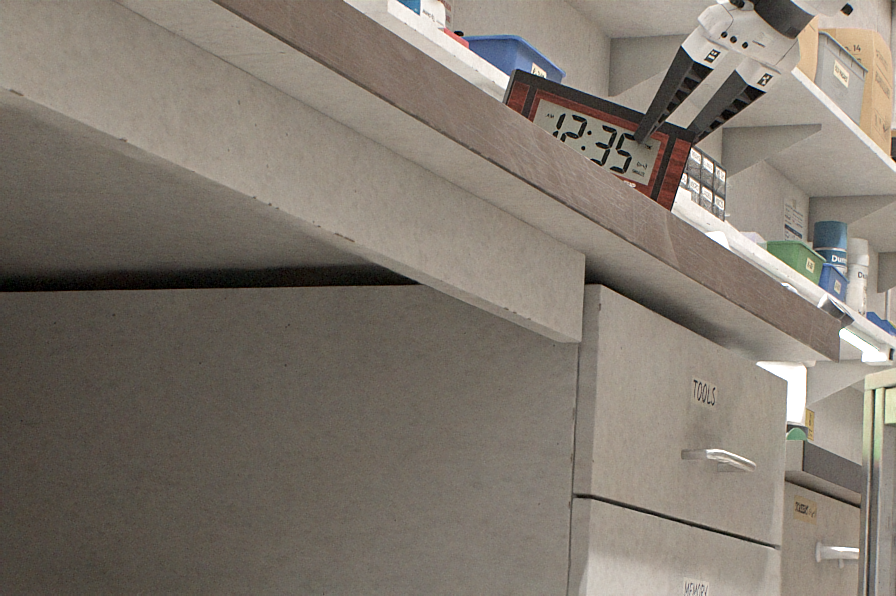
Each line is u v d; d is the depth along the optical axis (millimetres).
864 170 4740
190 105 1255
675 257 1823
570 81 3720
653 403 1920
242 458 1898
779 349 2227
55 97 1138
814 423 5072
